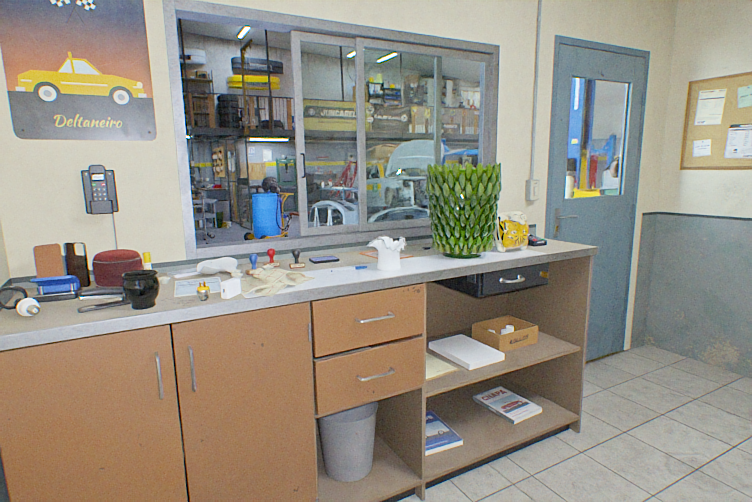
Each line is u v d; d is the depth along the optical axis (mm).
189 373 1292
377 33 1989
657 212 3208
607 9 2658
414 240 2250
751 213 2726
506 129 2427
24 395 1110
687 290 3086
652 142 3063
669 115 3074
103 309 1264
